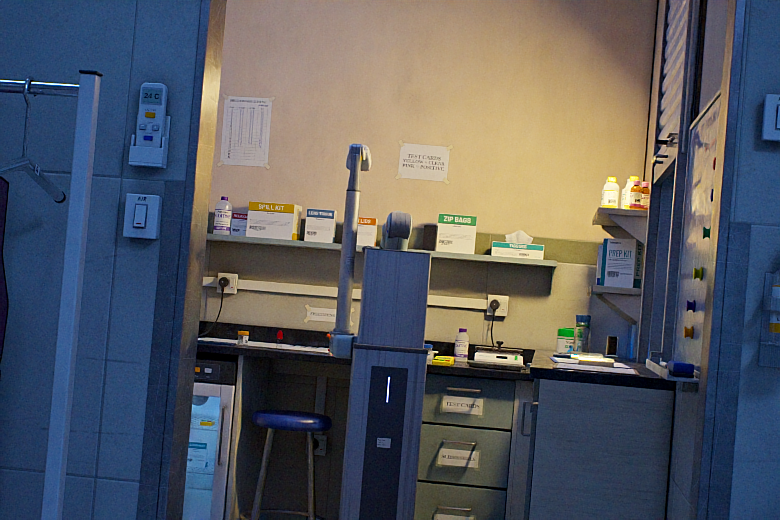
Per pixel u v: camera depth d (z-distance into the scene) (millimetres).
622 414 3467
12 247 2662
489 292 5536
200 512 5431
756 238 2486
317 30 5671
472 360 5093
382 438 4474
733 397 2479
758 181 2489
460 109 5584
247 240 5461
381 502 4470
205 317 5680
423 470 4973
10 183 2667
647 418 3459
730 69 2501
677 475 3244
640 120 5492
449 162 5582
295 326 5631
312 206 5646
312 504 5064
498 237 5540
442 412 4972
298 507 5602
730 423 2478
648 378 3463
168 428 2606
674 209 3509
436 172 5585
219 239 5475
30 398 2646
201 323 5662
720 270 2488
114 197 2640
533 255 5360
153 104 2608
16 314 2656
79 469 2629
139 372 2621
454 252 5429
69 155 2654
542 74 5548
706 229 2790
